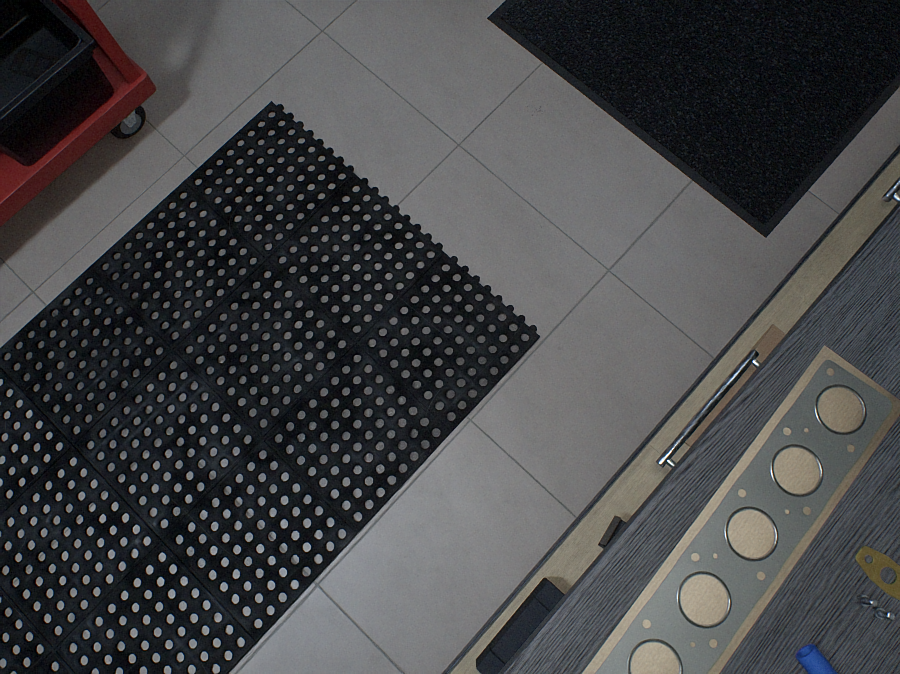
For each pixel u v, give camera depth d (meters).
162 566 1.527
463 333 1.640
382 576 1.528
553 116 1.783
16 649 1.504
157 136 1.786
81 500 1.566
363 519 1.545
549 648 0.753
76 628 1.500
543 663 0.749
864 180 1.730
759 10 1.840
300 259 1.703
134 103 1.641
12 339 1.653
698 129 1.761
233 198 1.732
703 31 1.827
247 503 1.556
